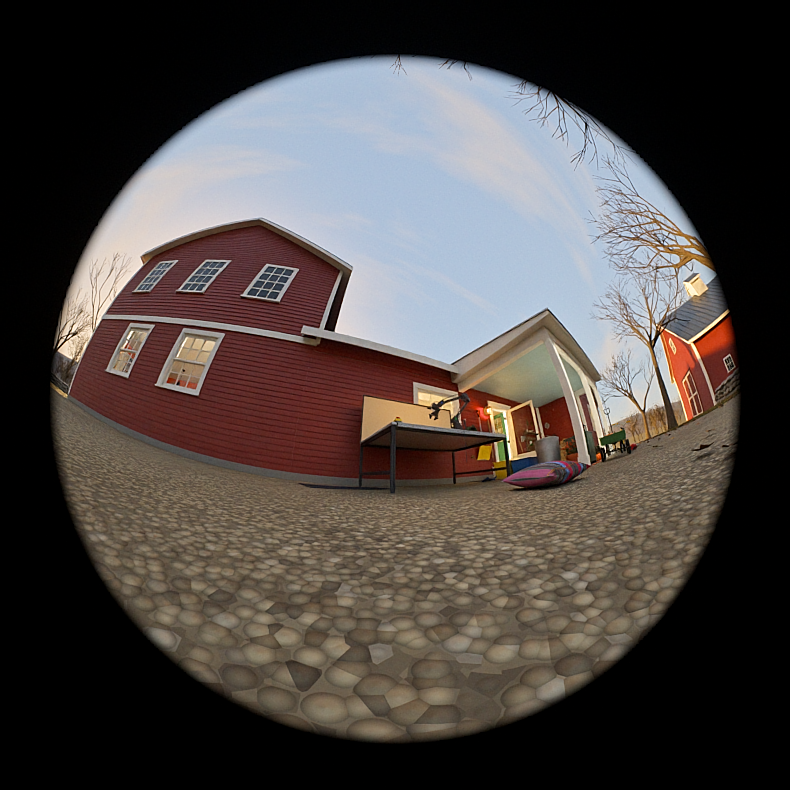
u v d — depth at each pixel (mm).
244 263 3537
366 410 3263
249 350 3001
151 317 1944
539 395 5416
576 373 4001
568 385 2249
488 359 3831
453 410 4562
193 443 2041
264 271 3703
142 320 1784
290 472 2647
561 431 5334
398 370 4258
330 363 3639
